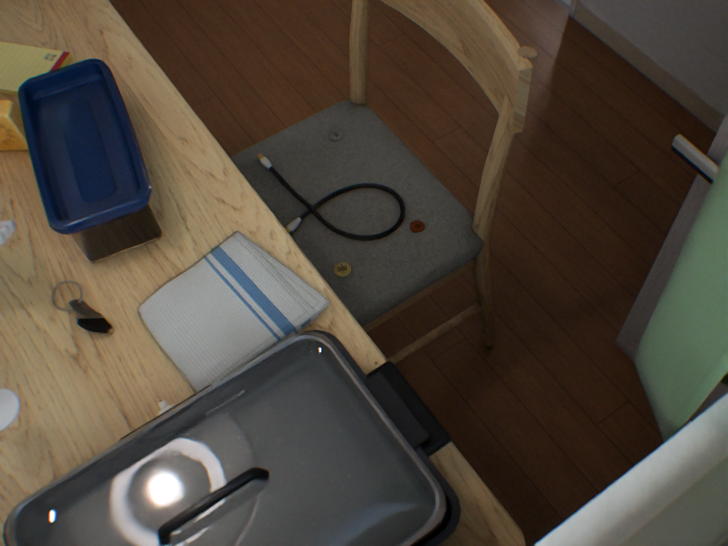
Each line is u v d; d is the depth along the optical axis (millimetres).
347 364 647
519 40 2001
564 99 1889
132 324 762
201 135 893
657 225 1689
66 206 763
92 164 789
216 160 873
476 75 993
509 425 1446
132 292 781
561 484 1387
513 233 1677
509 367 1509
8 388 725
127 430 703
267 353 651
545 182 1751
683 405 463
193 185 854
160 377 732
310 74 1934
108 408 715
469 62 995
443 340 1540
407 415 640
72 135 811
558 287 1605
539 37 2007
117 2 2090
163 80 941
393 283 1092
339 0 2086
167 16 2056
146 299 767
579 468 1402
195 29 2027
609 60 1963
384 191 1172
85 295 779
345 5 2074
